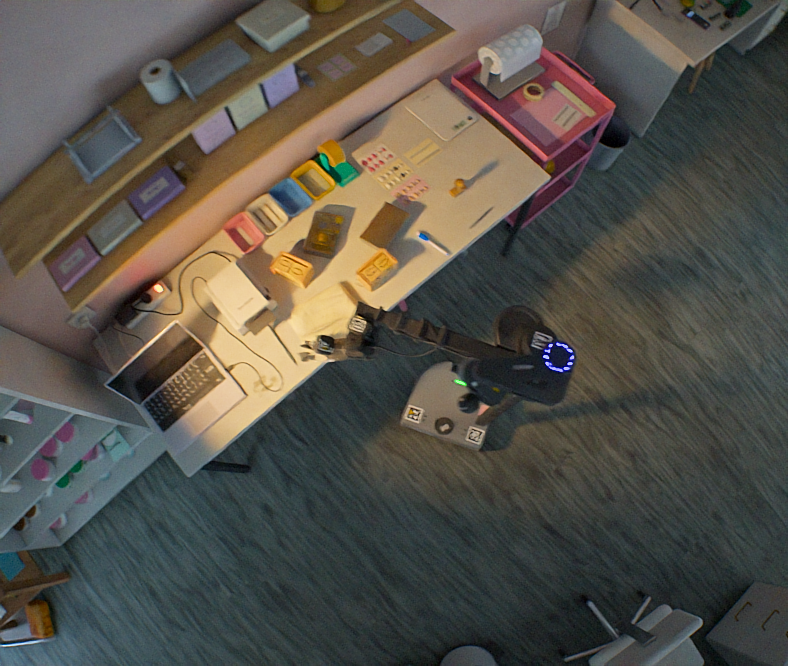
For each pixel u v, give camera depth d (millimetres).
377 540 2446
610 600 2382
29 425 1559
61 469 1827
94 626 2305
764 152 2948
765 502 2479
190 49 1182
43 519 2069
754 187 2884
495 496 2495
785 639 1742
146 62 1123
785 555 2411
